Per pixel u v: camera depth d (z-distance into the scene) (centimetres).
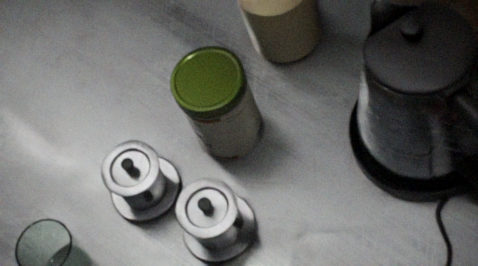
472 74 89.3
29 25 131.0
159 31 124.9
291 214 107.1
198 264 106.7
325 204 106.7
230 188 102.7
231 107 101.4
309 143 111.1
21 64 127.8
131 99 120.5
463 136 95.5
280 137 112.4
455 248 100.5
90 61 125.2
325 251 103.9
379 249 102.5
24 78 126.4
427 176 100.4
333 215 105.8
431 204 103.6
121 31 126.5
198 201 101.2
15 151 120.8
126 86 121.7
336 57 116.2
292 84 115.8
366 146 103.0
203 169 112.8
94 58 125.3
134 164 107.6
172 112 117.9
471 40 89.1
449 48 88.8
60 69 125.7
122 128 118.6
